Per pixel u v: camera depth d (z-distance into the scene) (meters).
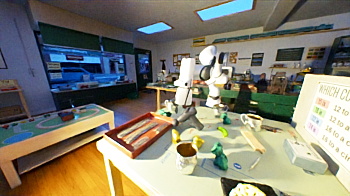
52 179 1.183
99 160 1.428
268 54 3.731
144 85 5.955
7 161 1.030
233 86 1.743
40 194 1.042
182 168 0.357
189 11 2.699
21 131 1.289
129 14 2.854
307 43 3.213
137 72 5.409
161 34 4.522
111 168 0.551
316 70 3.227
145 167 0.394
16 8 2.410
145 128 0.623
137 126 0.650
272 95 1.487
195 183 0.340
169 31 4.155
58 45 2.602
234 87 1.737
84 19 2.957
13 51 2.451
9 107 2.309
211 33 4.382
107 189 1.086
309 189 0.323
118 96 4.134
